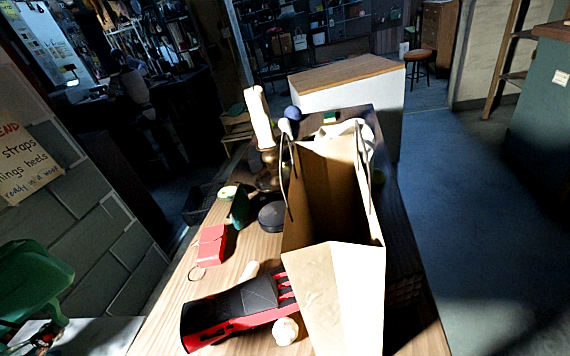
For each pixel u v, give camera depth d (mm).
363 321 353
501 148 1987
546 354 958
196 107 2676
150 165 3327
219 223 829
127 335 726
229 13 2479
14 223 988
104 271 1325
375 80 1732
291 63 5755
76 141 1294
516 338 1017
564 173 1331
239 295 524
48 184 1107
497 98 2500
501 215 1495
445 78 3436
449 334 1079
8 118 992
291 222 352
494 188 1674
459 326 1094
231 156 2983
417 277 420
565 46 1269
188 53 5364
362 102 1812
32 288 328
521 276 1200
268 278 563
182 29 5125
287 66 5810
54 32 3850
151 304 1551
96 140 1576
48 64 3235
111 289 1355
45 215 1089
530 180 1660
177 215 2257
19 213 1005
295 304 494
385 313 471
